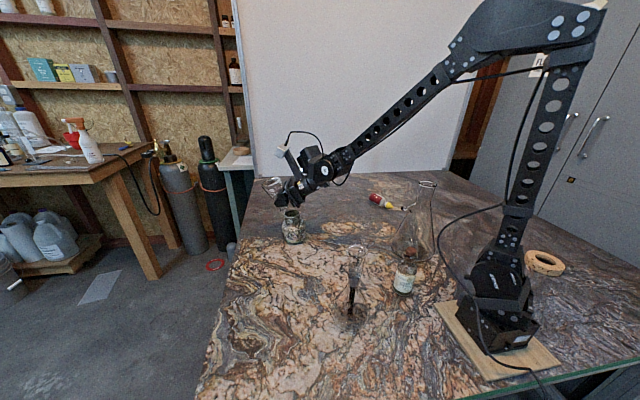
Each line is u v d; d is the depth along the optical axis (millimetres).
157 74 1516
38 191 1717
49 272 1584
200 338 1271
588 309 543
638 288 606
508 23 285
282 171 1274
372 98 1176
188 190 1656
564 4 252
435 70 372
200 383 389
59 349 1201
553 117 304
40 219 1480
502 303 401
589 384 975
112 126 1607
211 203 1698
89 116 1557
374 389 388
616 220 820
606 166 837
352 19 1005
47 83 1373
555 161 994
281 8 944
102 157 1192
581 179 910
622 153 795
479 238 792
